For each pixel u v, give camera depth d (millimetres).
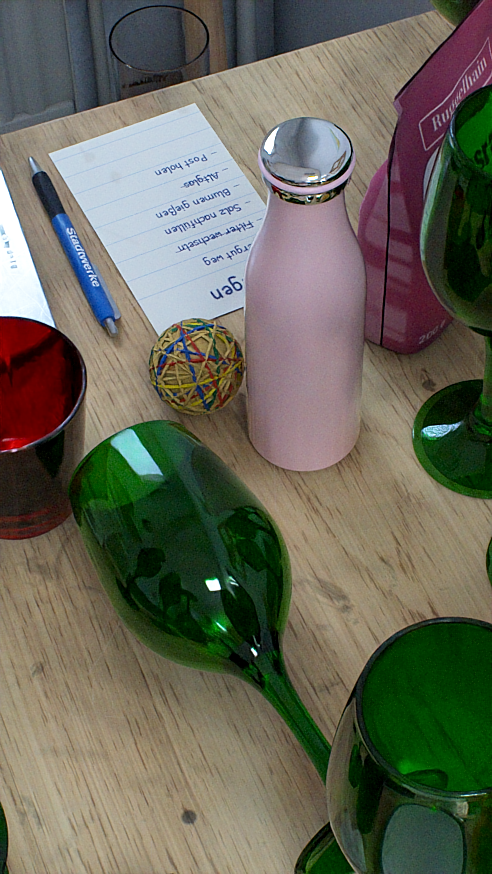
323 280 781
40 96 1827
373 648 826
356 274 793
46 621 837
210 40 1449
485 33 852
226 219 987
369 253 877
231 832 773
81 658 825
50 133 1030
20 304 924
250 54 1962
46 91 1832
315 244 770
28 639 832
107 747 798
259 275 791
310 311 790
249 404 869
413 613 836
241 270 964
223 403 893
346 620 835
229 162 1013
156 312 947
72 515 872
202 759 794
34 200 998
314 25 1889
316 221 761
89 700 812
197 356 875
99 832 774
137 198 997
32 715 808
